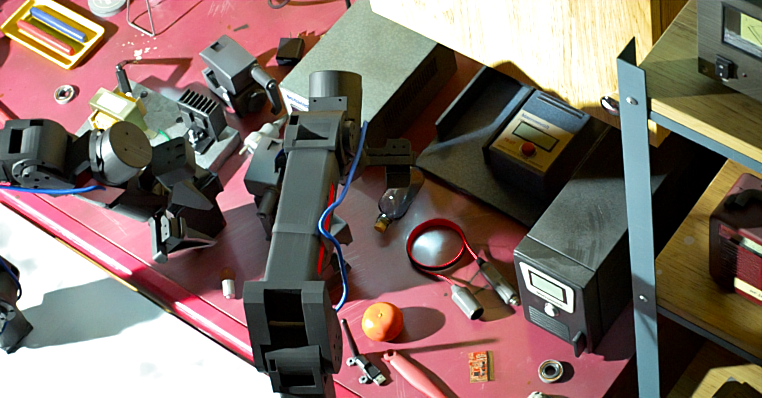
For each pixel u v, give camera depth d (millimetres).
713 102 1433
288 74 2261
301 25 2436
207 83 2382
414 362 2080
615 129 2030
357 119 1889
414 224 2200
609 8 1710
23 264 2283
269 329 1706
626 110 1483
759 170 1419
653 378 1890
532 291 1994
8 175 1880
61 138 1882
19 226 2323
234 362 2136
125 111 2281
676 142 2004
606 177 1992
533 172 2127
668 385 2272
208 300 2184
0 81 2475
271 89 2278
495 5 1853
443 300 2125
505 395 2031
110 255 2253
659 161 1992
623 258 1980
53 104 2430
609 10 1713
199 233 1992
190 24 2475
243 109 2342
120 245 2260
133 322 2197
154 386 2134
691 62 1462
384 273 2163
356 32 2284
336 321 1712
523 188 2180
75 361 2176
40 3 2552
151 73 2432
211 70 2359
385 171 2051
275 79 2385
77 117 2407
